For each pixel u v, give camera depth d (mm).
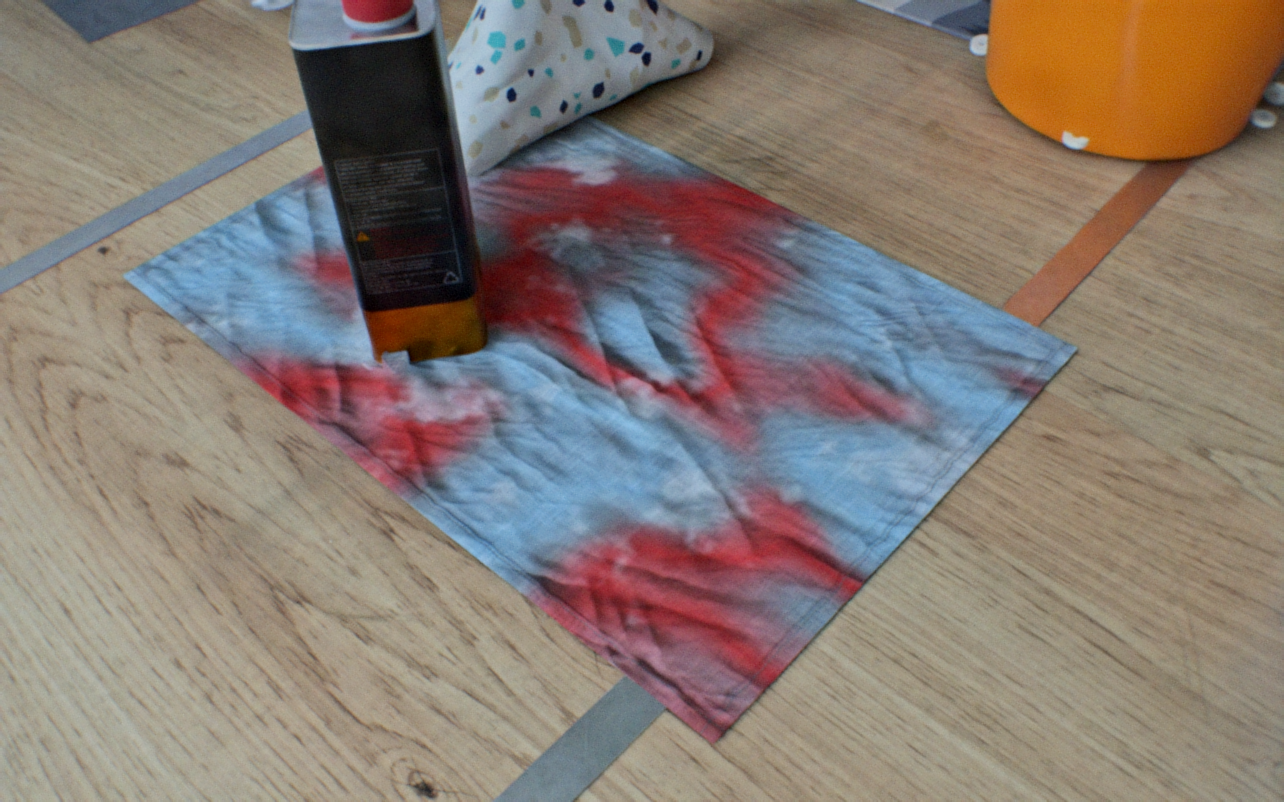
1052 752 453
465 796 451
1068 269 663
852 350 620
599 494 556
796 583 514
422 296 594
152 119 828
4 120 839
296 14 512
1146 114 705
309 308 663
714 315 645
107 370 636
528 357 626
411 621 510
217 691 488
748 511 545
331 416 600
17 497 571
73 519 560
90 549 546
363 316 605
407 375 618
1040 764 449
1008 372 604
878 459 564
